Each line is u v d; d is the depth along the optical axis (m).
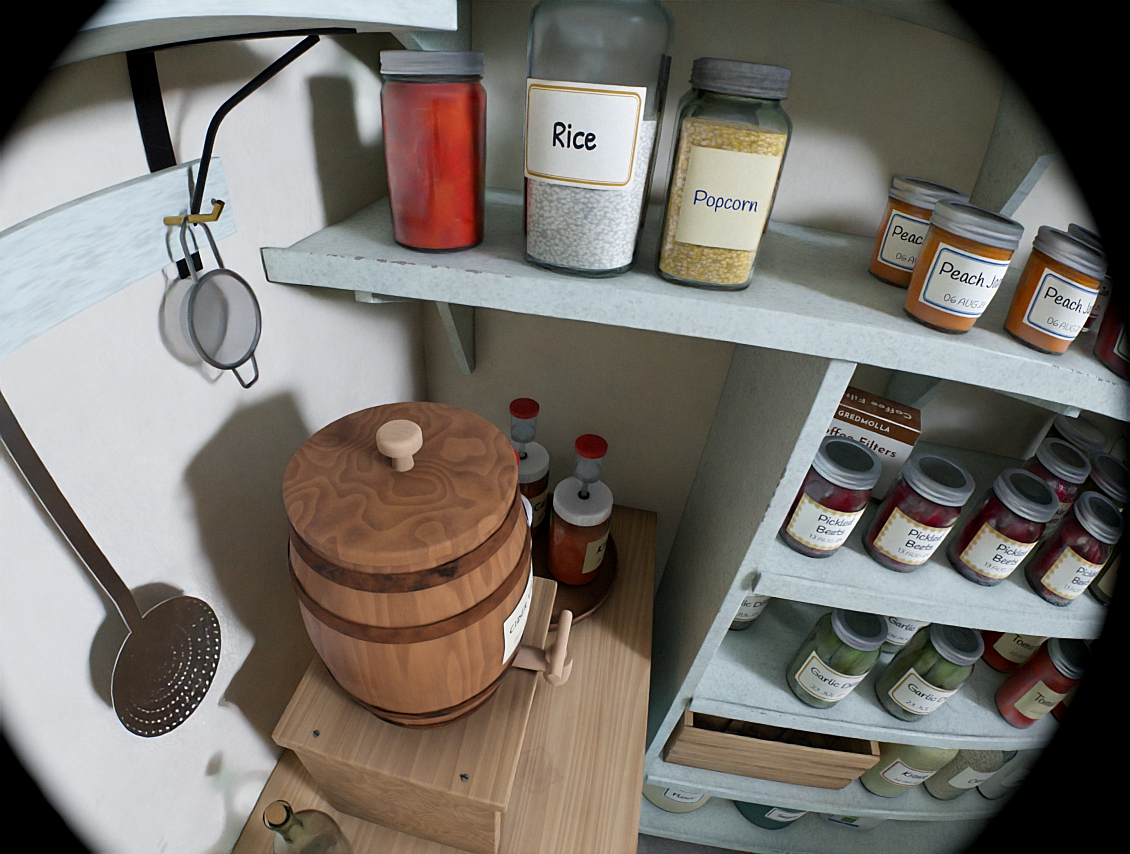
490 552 0.343
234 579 0.505
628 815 0.600
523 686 0.494
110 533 0.352
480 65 0.419
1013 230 0.349
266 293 0.485
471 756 0.440
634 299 0.414
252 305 0.403
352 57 0.535
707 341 0.795
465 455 0.376
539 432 0.970
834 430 0.663
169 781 0.432
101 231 0.287
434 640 0.344
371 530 0.316
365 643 0.342
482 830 0.487
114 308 0.327
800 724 0.732
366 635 0.334
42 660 0.299
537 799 0.612
